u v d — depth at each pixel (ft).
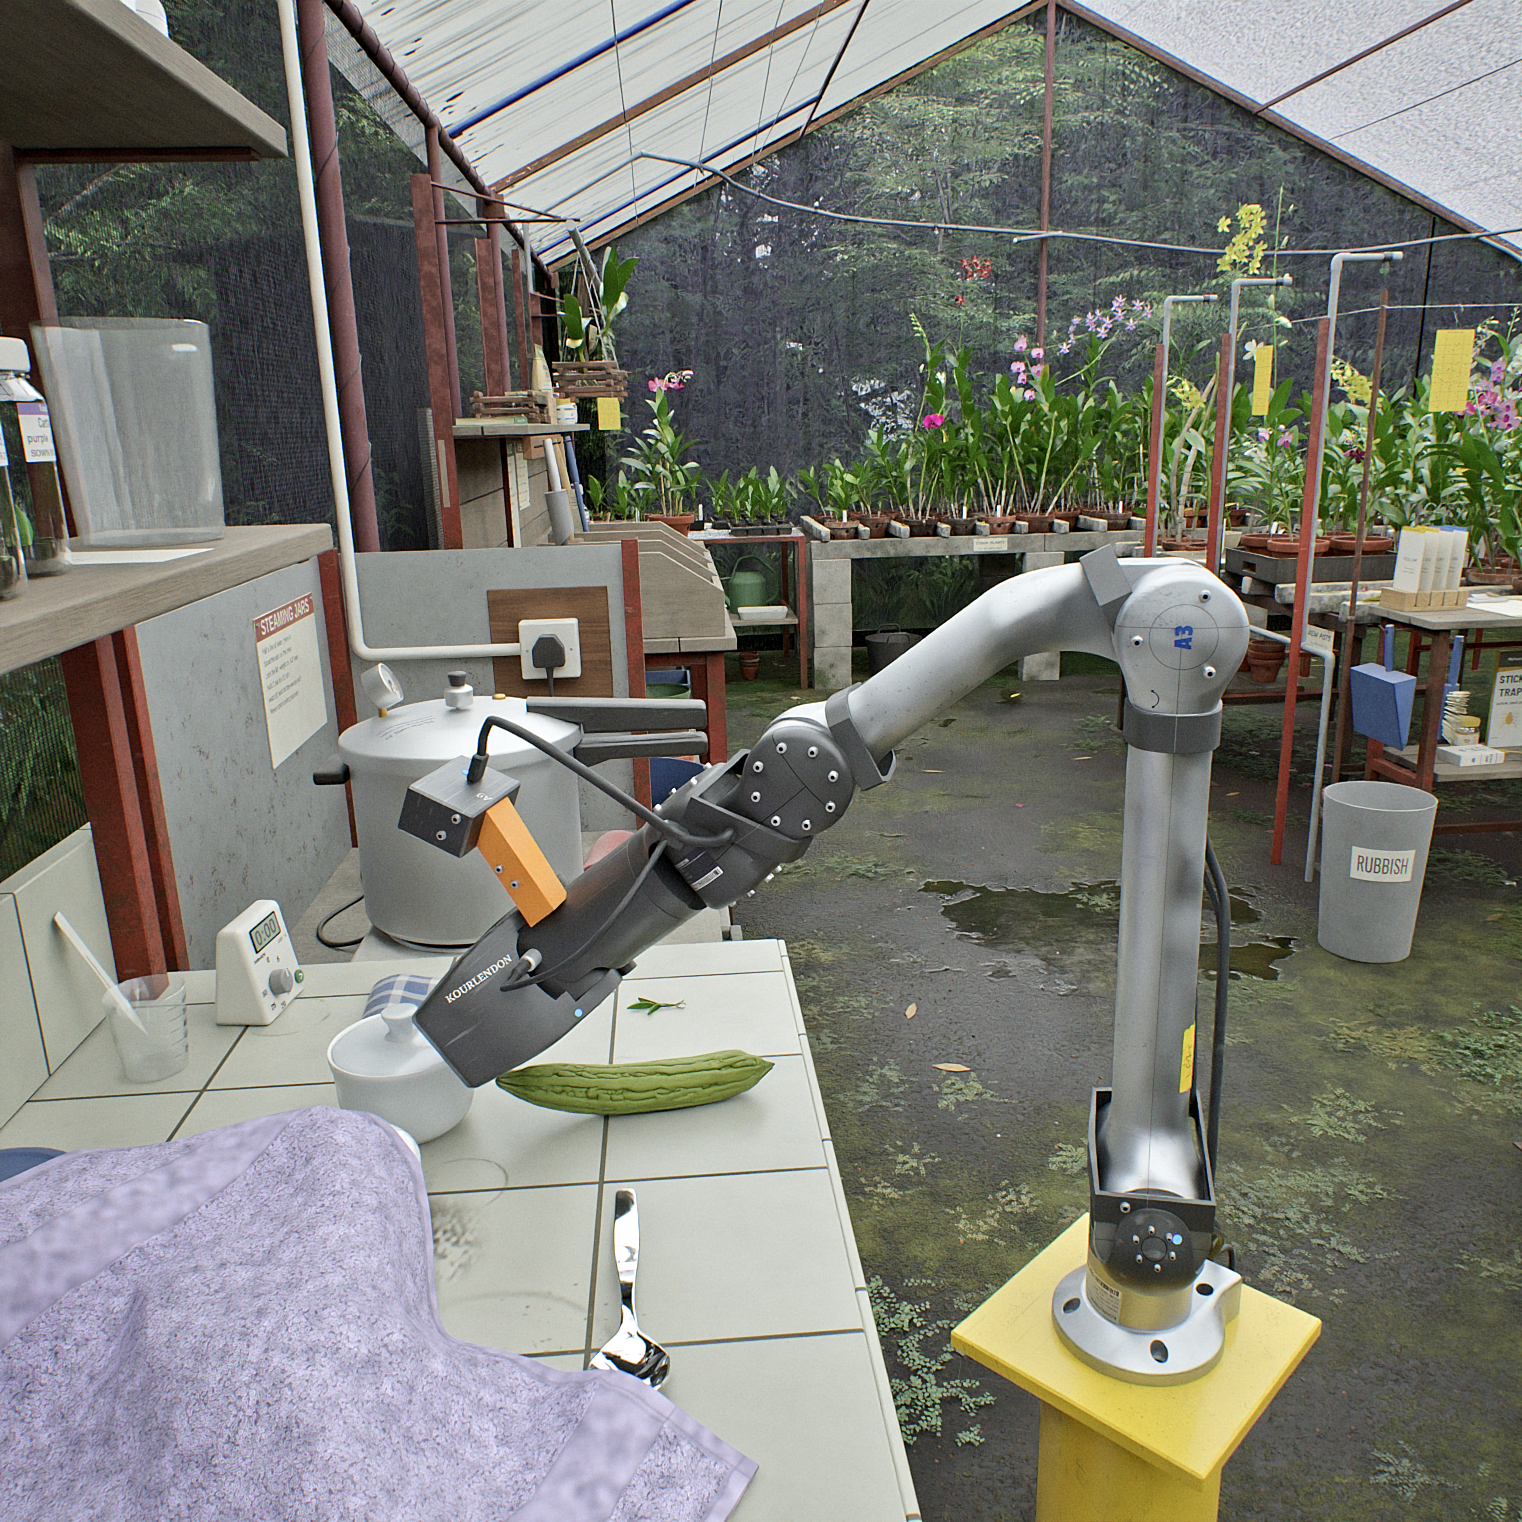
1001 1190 7.192
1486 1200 6.989
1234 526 20.780
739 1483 1.858
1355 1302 6.217
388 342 9.175
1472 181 21.395
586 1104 2.821
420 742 4.215
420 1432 1.845
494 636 6.162
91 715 3.322
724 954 3.751
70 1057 3.232
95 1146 2.822
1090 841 13.011
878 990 9.752
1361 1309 6.168
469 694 4.495
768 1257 2.387
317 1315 1.870
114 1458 1.834
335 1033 3.323
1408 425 17.379
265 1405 1.748
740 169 21.828
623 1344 2.152
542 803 4.372
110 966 3.485
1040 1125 7.840
